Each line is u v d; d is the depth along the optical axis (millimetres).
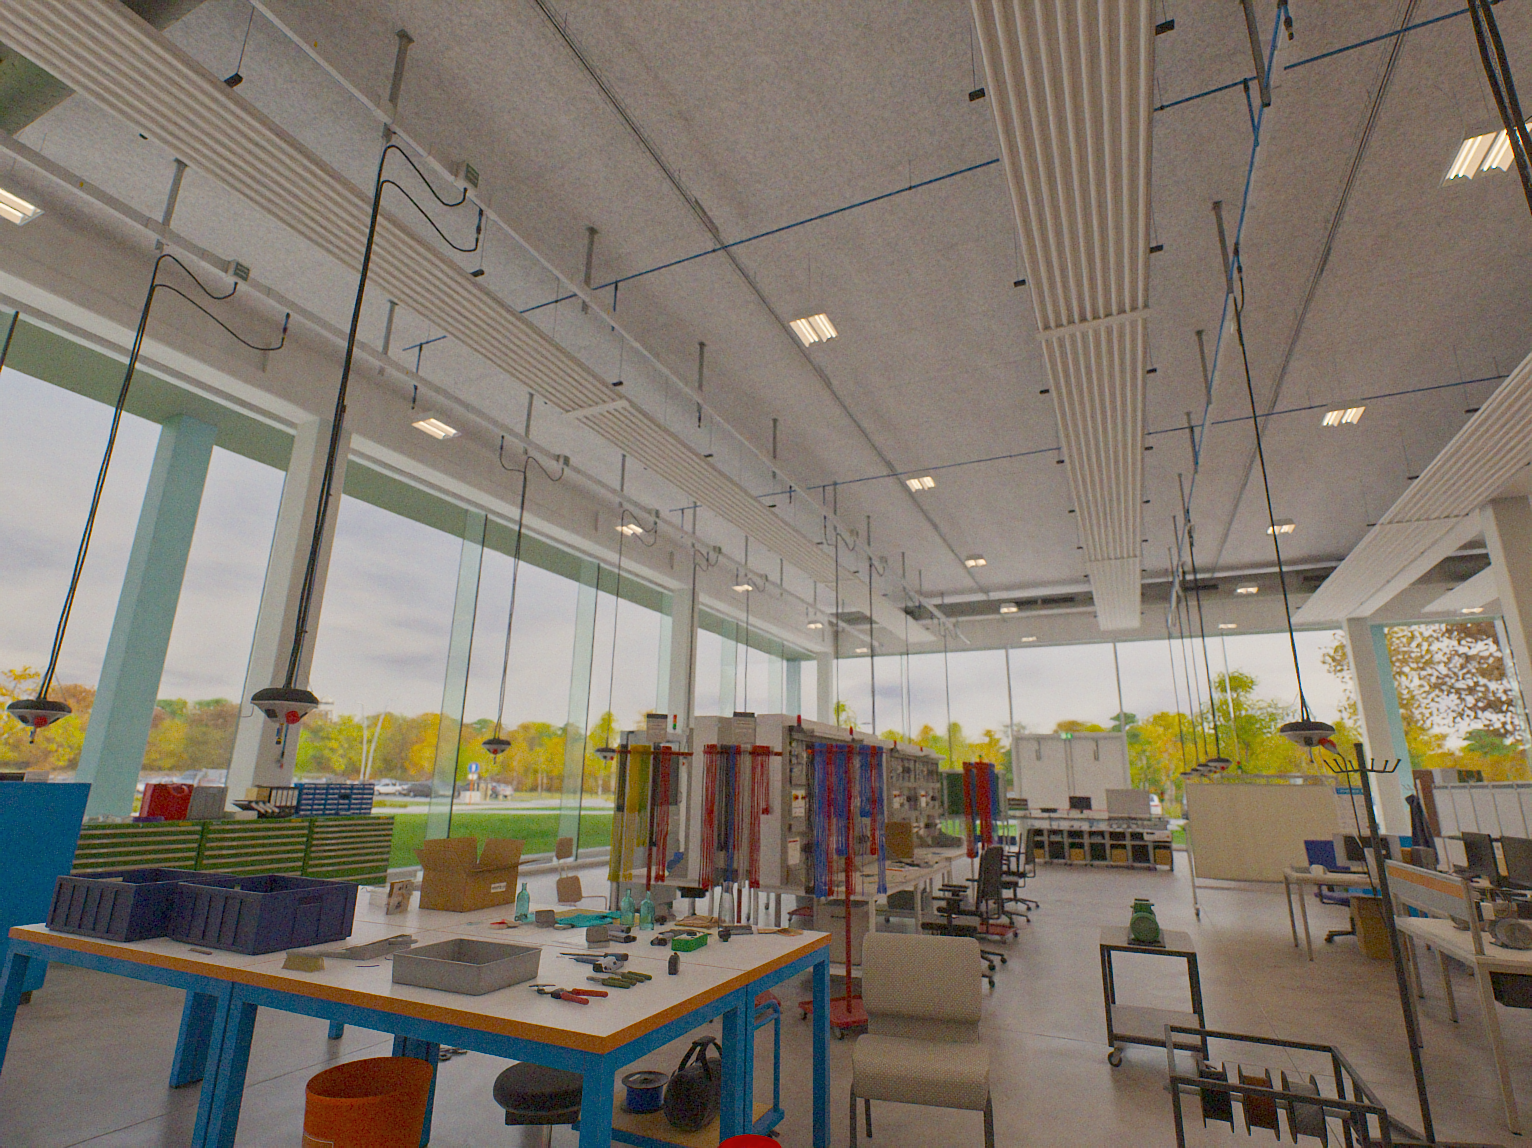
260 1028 4674
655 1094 3148
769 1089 3856
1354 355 9218
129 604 9174
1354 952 7470
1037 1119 3553
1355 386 9915
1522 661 11045
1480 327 8631
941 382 9977
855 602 18481
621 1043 2046
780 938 3322
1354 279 7863
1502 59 2284
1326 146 6258
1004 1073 4125
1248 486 13186
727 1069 2608
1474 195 6743
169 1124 3361
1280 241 7340
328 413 9589
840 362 9546
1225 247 6762
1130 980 6214
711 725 6497
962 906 6804
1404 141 6199
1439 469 10180
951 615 20758
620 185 6782
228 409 9658
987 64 4734
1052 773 21961
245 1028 2601
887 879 6405
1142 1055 4442
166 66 4842
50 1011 4946
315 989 2461
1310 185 6661
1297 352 9175
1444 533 13154
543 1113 2241
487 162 6554
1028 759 22329
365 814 9108
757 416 10971
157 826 6808
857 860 7334
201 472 9907
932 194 6829
